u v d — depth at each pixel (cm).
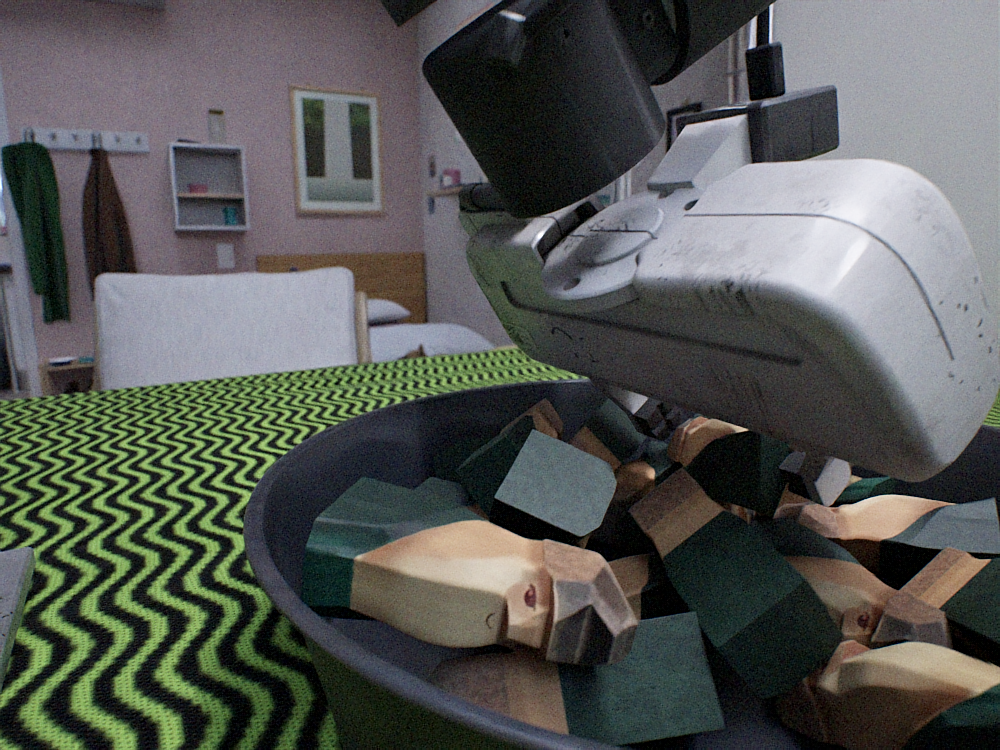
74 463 38.9
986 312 15.1
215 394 57.8
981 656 18.0
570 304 20.5
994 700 12.0
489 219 27.0
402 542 14.5
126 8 287.6
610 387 29.3
